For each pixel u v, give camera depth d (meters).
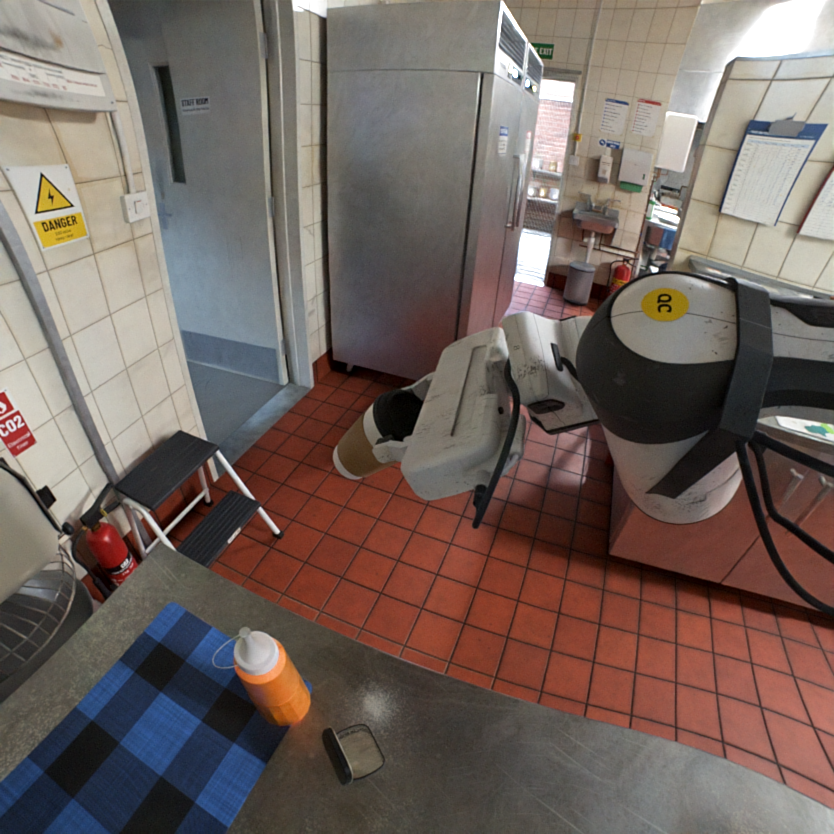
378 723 0.457
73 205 0.980
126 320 1.280
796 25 3.323
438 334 2.313
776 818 0.381
